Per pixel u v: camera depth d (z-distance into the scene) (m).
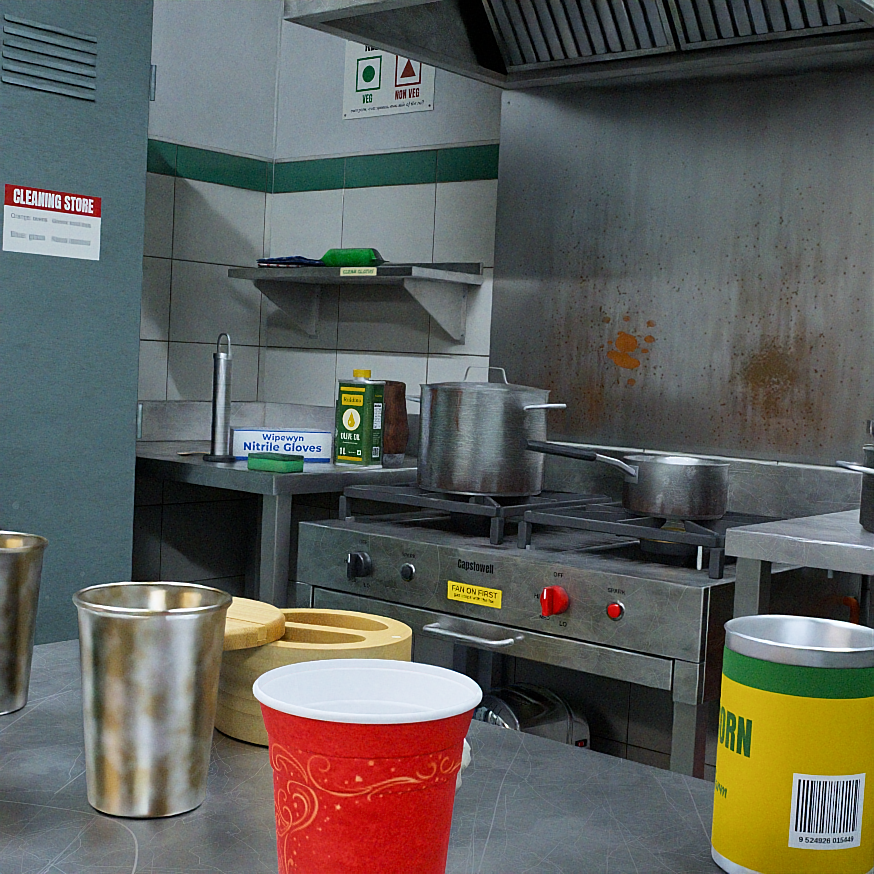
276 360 3.483
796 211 2.543
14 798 0.648
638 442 2.775
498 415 2.453
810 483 2.472
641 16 2.631
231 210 3.382
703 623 1.968
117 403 2.591
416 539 2.340
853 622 2.302
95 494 2.566
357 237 3.292
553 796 0.693
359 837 0.431
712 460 2.356
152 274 3.204
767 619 0.635
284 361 3.463
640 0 2.623
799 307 2.542
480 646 2.233
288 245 3.450
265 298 3.494
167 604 0.686
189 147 3.264
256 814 0.644
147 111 2.595
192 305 3.307
